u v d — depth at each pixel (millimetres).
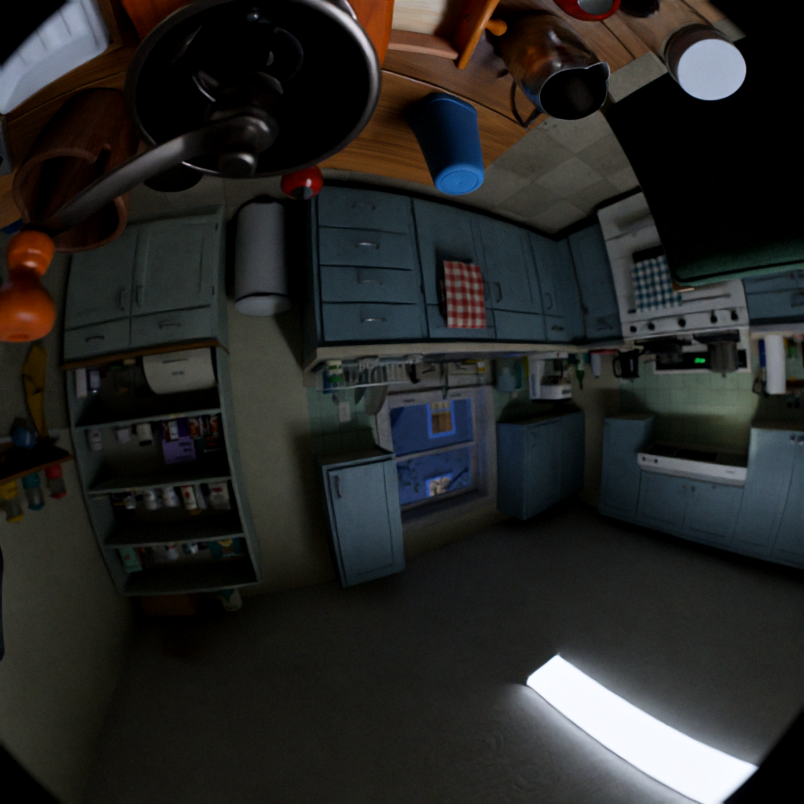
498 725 613
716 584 763
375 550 1494
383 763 515
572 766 338
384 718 720
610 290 1377
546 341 1595
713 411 1165
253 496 1532
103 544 941
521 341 1505
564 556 1603
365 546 1471
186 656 919
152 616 1138
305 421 1642
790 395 592
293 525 1625
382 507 1501
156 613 1042
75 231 142
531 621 1132
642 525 1473
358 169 302
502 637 1076
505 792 327
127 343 965
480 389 2158
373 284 1146
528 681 764
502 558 1754
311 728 660
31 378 603
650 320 1128
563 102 133
